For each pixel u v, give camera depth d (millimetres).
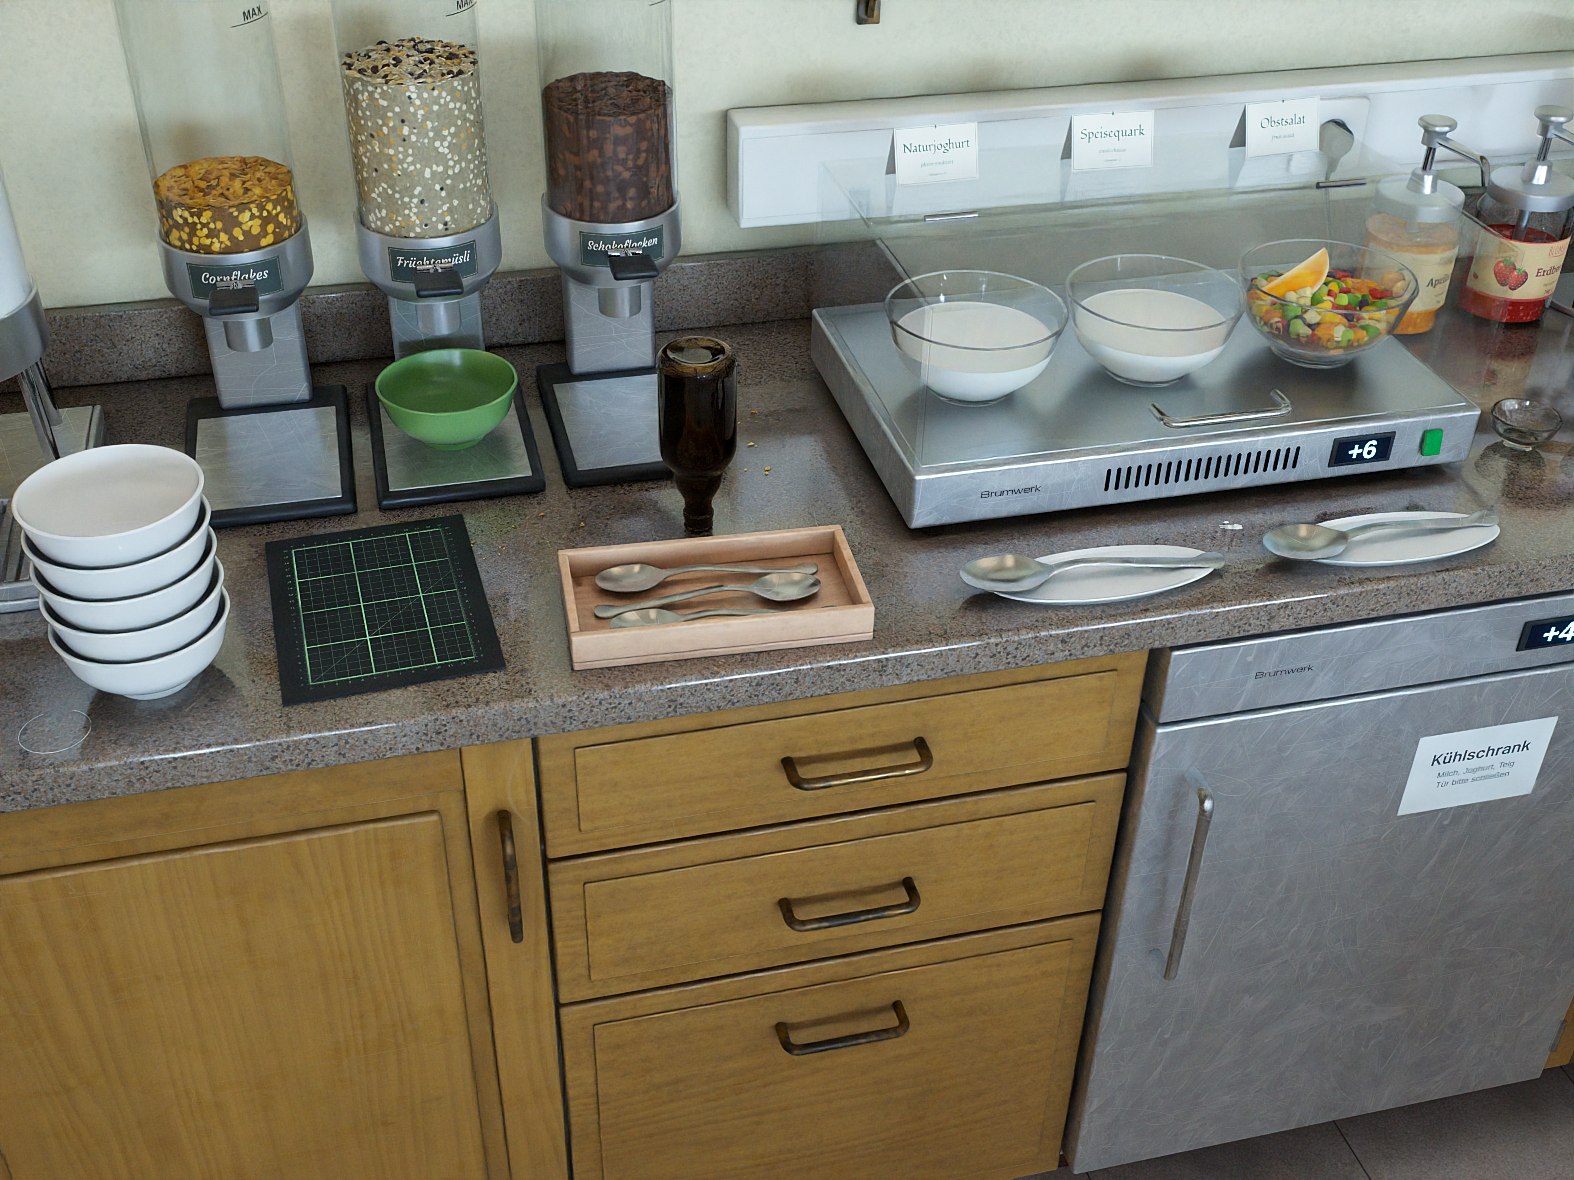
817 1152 1789
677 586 1456
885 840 1549
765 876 1538
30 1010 1420
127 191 1672
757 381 1784
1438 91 1897
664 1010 1611
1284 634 1498
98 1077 1482
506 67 1694
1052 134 1811
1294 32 1883
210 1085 1521
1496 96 1919
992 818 1569
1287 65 1904
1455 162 1957
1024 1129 1857
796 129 1739
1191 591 1477
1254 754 1573
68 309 1715
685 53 1730
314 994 1489
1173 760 1551
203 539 1274
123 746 1284
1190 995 1757
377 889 1438
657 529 1544
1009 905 1642
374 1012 1520
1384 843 1693
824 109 1773
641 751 1418
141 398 1731
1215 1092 1867
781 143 1742
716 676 1369
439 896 1460
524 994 1552
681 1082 1671
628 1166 1725
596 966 1550
